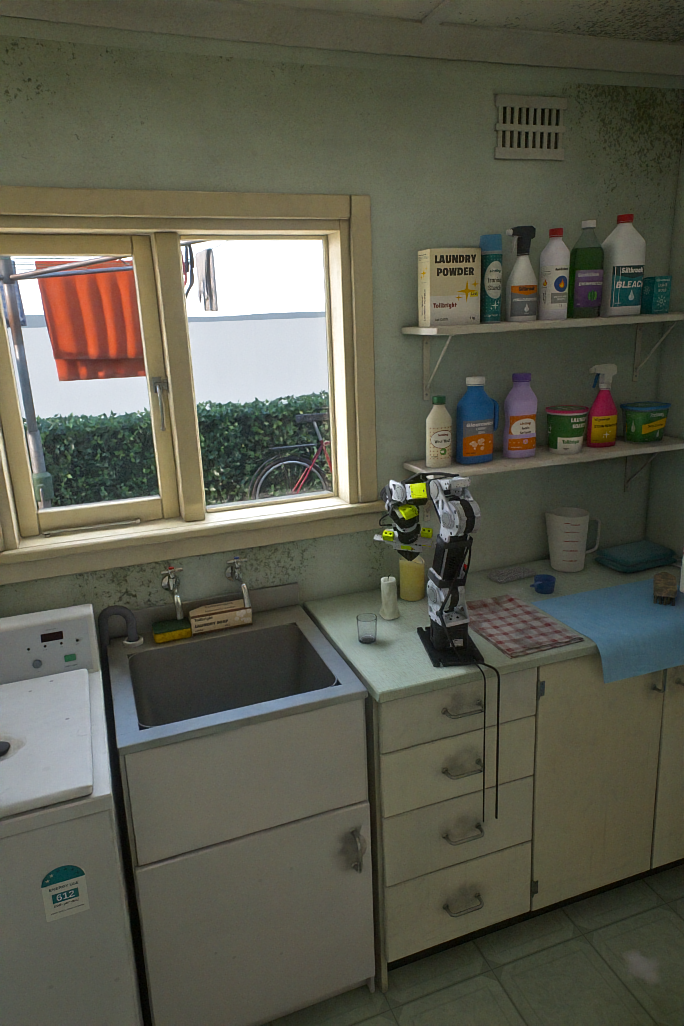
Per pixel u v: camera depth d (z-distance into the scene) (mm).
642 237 2116
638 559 2292
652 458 2369
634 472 2496
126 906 1492
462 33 1884
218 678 1980
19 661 1736
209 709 1990
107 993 1436
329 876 1744
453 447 2220
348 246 1952
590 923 2098
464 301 1957
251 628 1996
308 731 1630
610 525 2517
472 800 1834
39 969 1371
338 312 2022
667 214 2285
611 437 2259
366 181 1927
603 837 2039
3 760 1408
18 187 1641
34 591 1884
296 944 1758
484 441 2091
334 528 2126
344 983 1842
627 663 1846
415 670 1730
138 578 1972
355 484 2133
